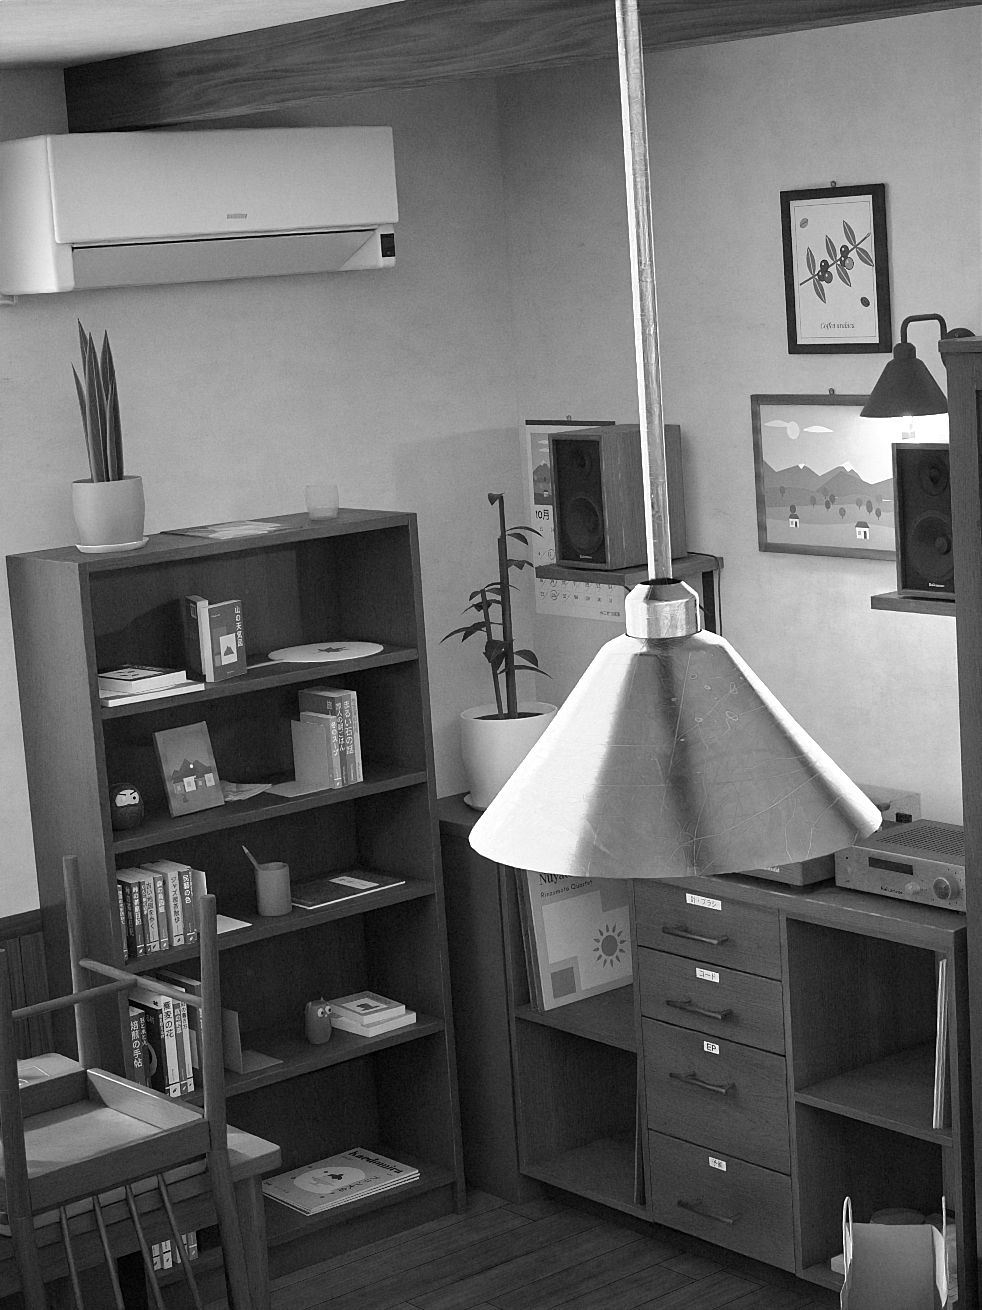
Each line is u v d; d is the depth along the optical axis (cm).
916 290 467.9
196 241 498.1
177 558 477.0
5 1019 343.0
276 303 519.9
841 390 486.5
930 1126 442.7
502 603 541.2
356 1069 548.6
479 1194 546.6
